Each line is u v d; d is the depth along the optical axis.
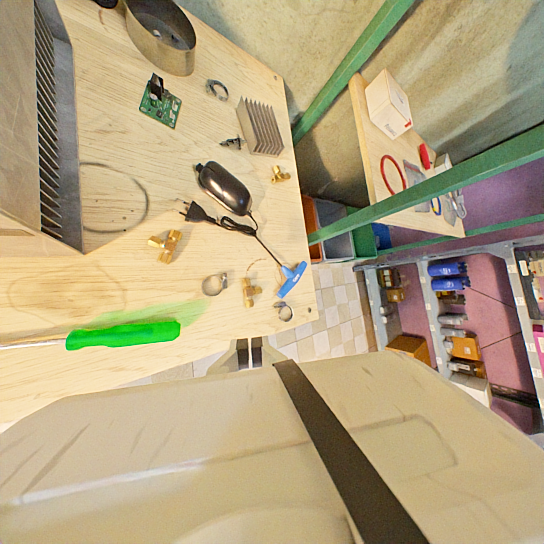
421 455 0.057
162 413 0.071
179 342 0.227
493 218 1.128
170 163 0.251
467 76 0.486
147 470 0.054
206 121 0.292
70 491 0.051
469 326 1.256
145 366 0.205
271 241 0.332
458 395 0.070
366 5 0.331
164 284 0.227
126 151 0.224
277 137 0.339
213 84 0.304
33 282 0.168
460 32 0.390
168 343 0.220
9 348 0.150
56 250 0.161
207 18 0.321
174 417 0.069
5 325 0.156
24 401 0.156
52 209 0.163
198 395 0.079
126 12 0.223
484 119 0.647
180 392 0.080
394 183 0.456
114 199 0.211
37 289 0.169
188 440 0.061
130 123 0.231
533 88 0.549
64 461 0.056
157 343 0.214
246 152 0.328
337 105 0.518
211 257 0.265
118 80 0.230
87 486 0.051
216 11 0.314
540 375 0.776
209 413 0.070
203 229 0.264
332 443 0.052
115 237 0.206
